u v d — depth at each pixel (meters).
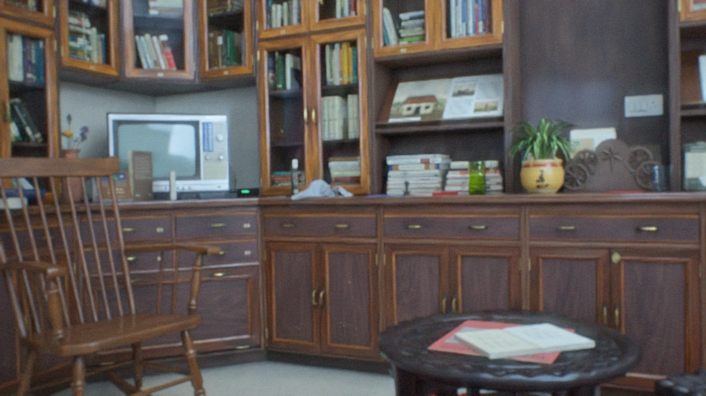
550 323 1.824
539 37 2.948
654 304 2.342
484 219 2.592
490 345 1.543
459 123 2.888
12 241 2.473
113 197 2.622
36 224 2.575
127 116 3.161
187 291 2.943
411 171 3.009
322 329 2.931
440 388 1.631
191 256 2.938
